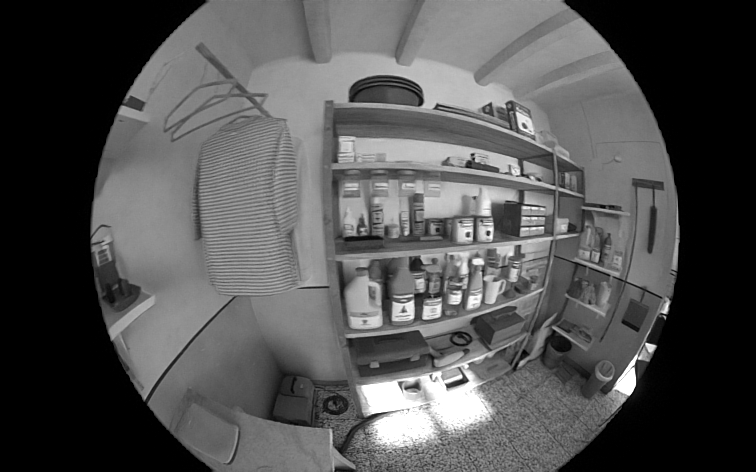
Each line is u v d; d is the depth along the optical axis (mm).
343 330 708
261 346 950
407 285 748
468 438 586
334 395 1074
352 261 1043
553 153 766
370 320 749
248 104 753
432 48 738
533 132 755
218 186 465
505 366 1118
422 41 617
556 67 468
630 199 432
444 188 1061
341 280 1032
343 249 732
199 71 258
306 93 822
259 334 975
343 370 1177
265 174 491
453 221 785
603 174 682
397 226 939
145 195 212
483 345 1011
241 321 805
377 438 691
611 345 424
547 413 485
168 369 160
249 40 403
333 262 653
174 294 343
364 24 533
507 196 1156
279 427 260
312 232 977
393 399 993
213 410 193
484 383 1080
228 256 513
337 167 605
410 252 702
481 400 909
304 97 825
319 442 245
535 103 1057
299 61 753
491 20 354
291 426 279
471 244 766
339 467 360
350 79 849
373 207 916
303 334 1069
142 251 204
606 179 661
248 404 523
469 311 846
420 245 777
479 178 802
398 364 870
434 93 945
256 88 737
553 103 915
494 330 982
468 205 1108
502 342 996
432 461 455
